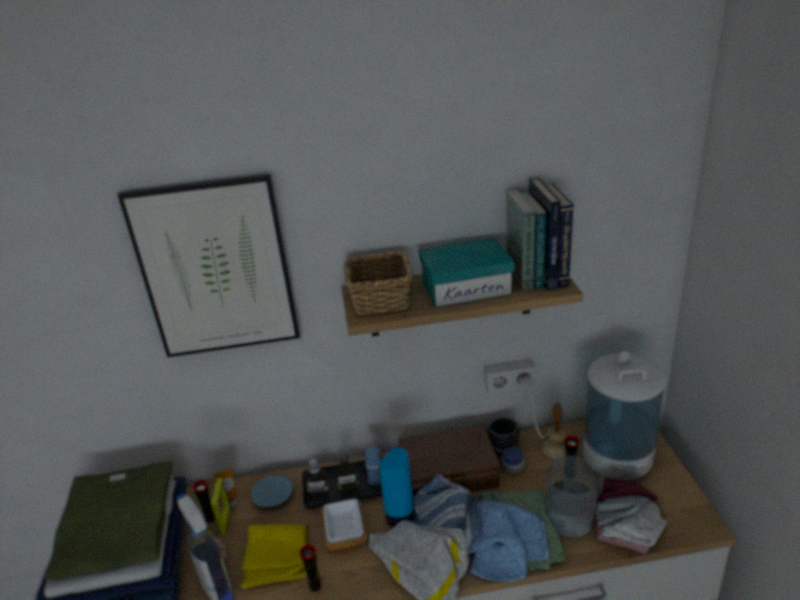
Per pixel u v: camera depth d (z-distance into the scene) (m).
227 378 1.735
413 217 1.598
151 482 1.646
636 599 1.643
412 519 1.688
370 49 1.398
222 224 1.503
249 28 1.343
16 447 1.737
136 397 1.720
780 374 1.459
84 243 1.503
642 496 1.654
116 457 1.801
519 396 1.918
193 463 1.852
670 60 1.510
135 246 1.497
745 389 1.597
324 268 1.626
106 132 1.397
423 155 1.527
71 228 1.483
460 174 1.563
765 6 1.342
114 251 1.523
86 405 1.708
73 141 1.395
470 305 1.528
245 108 1.417
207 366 1.708
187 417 1.774
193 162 1.454
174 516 1.632
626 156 1.607
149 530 1.518
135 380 1.695
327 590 1.538
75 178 1.432
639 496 1.642
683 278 1.807
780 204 1.381
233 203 1.484
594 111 1.540
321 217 1.561
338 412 1.844
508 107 1.504
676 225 1.723
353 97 1.440
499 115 1.510
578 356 1.881
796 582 1.508
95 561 1.453
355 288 1.474
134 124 1.397
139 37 1.320
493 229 1.646
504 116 1.513
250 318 1.630
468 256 1.550
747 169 1.472
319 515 1.730
